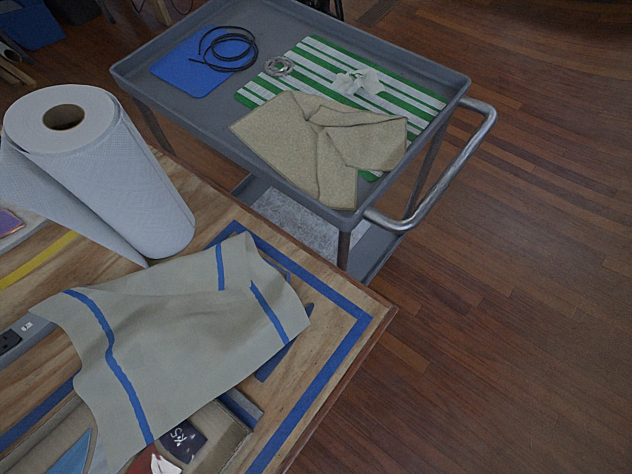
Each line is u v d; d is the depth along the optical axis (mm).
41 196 438
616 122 1782
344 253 746
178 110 776
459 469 1152
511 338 1332
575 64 1972
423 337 1342
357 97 779
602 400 1241
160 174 535
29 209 427
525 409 1226
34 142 408
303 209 1409
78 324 597
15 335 570
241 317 576
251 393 543
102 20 2251
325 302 605
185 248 658
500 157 1715
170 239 613
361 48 854
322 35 879
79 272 641
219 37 876
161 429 506
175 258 633
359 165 692
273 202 1427
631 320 1357
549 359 1296
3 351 560
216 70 822
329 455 1177
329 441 1195
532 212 1574
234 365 521
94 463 493
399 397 1251
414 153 689
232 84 809
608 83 1895
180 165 748
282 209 1411
